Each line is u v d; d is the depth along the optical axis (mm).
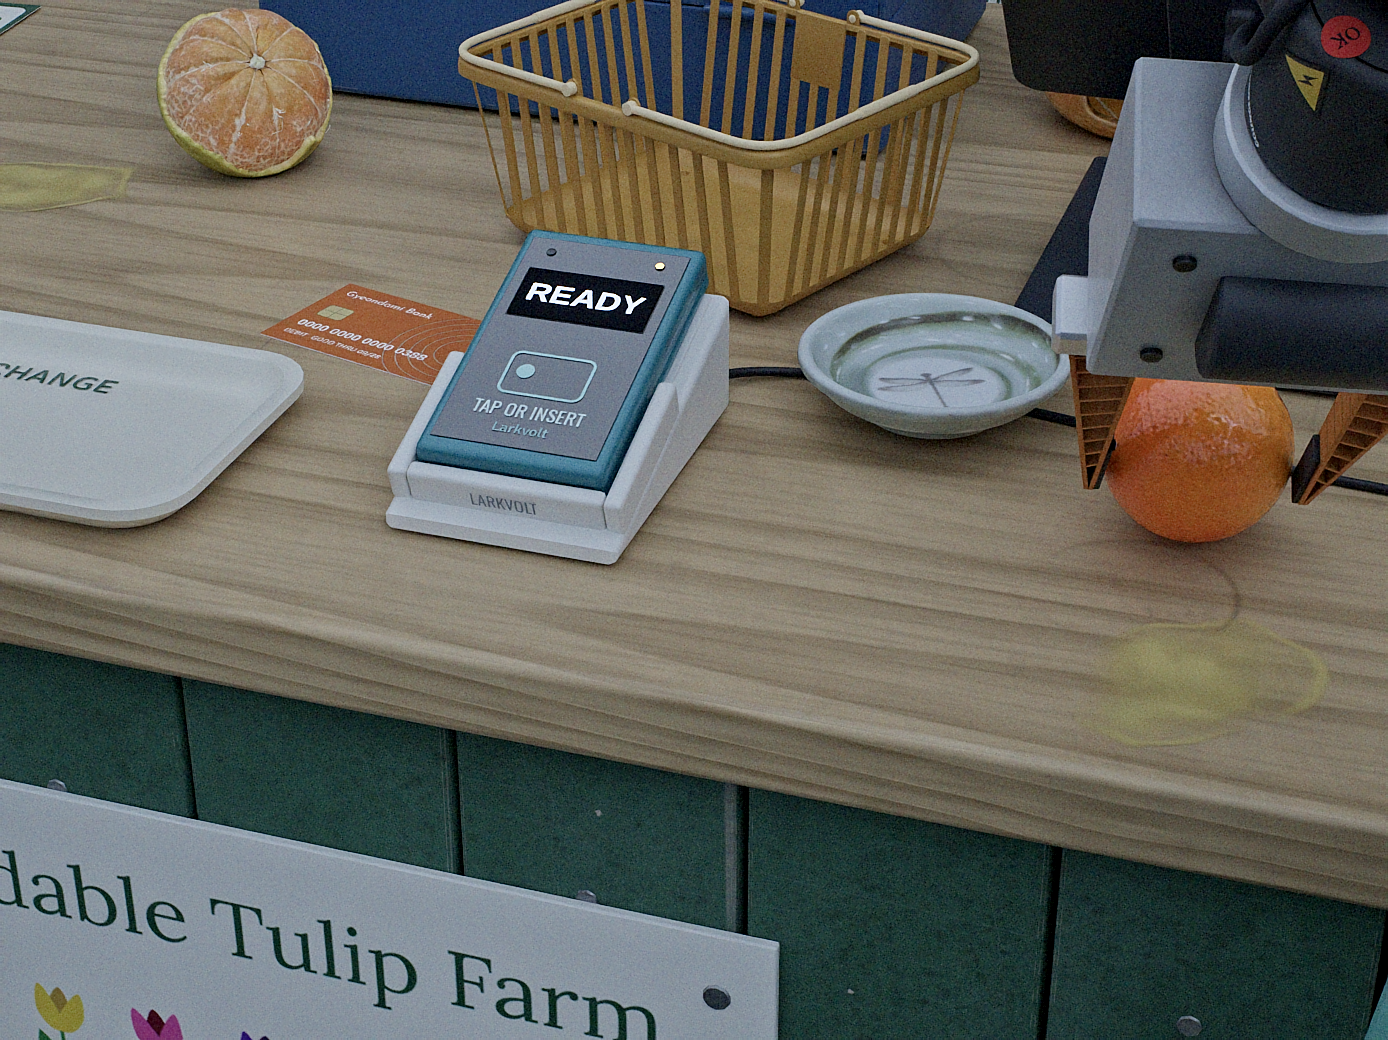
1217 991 780
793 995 835
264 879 880
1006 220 1077
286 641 806
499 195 1101
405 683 798
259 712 851
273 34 1100
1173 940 776
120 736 876
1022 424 917
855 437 909
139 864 896
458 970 871
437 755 835
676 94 1115
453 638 794
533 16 1049
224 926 897
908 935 808
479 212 1085
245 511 863
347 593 818
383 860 862
